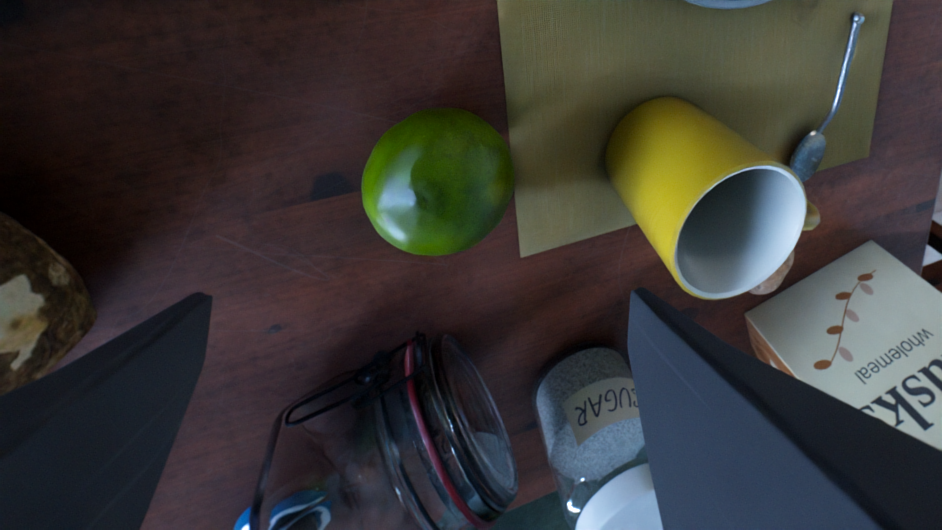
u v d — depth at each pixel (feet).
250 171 0.917
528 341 1.240
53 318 0.721
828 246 1.506
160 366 0.257
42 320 0.708
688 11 1.105
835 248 1.520
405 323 1.113
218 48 0.844
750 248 1.021
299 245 0.986
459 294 1.136
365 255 1.036
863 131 1.398
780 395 0.237
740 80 1.206
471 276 1.133
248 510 1.109
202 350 0.302
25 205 0.820
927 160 1.542
